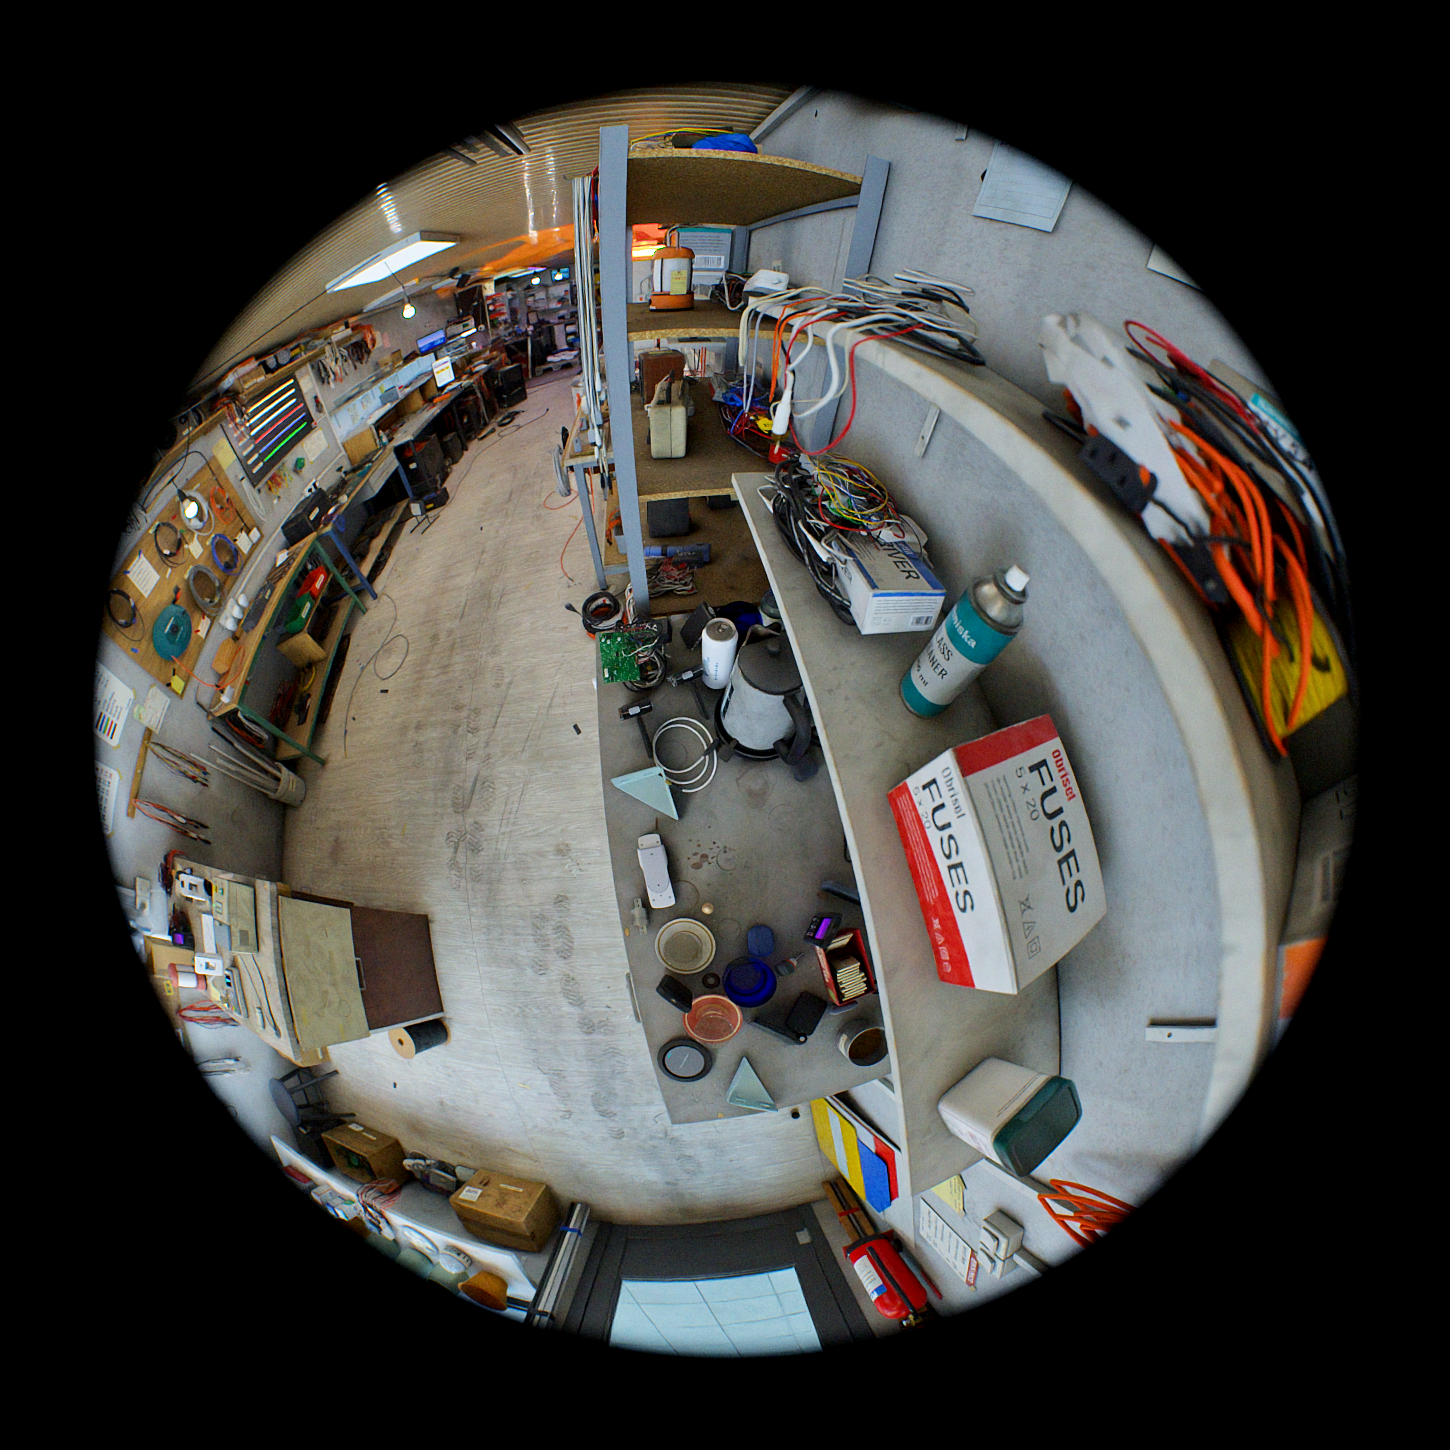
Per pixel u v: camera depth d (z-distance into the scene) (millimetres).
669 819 746
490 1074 1002
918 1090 215
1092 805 250
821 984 620
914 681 360
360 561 2022
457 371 2946
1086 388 63
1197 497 51
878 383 420
